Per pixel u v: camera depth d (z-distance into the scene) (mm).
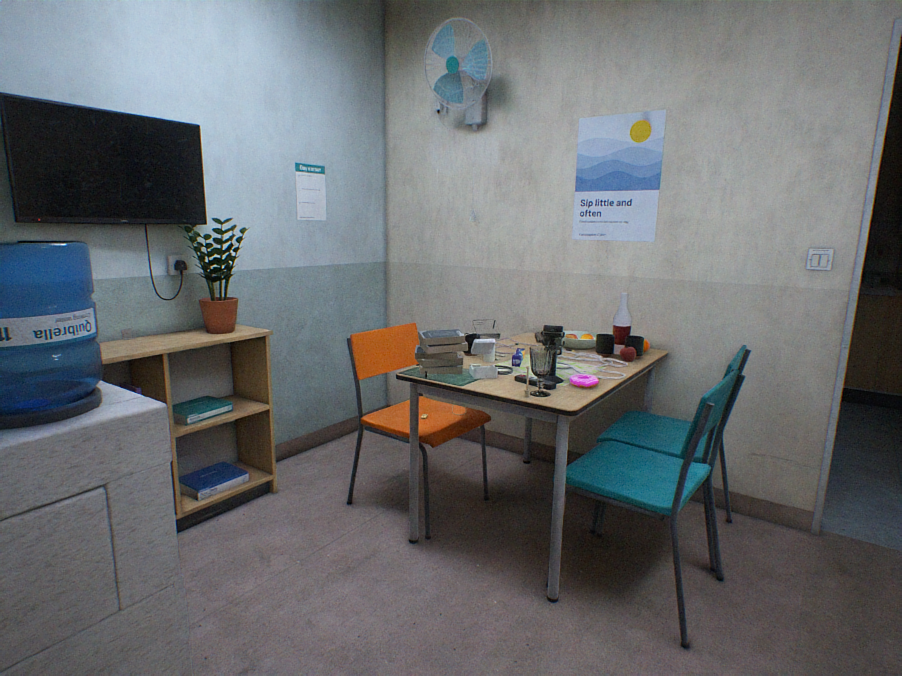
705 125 2496
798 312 2405
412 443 2289
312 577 2141
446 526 2519
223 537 2404
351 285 3464
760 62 2342
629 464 2115
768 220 2415
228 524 2508
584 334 2739
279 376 3106
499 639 1834
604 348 2545
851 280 2281
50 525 917
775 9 2284
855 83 2176
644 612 1974
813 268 2342
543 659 1752
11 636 892
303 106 2999
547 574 2182
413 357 2830
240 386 2818
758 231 2443
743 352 2420
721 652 1792
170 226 2503
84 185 2138
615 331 2608
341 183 3289
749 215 2453
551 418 1911
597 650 1793
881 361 4240
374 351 2624
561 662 1741
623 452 2225
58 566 935
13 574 883
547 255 3031
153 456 1043
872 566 2266
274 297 3009
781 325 2449
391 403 3873
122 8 2232
